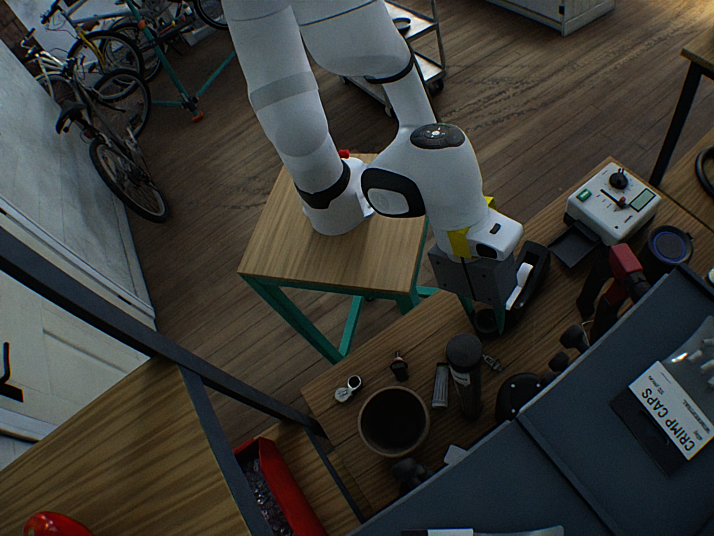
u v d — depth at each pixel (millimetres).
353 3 425
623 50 2346
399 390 662
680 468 232
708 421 236
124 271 2177
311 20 441
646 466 241
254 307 2039
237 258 2232
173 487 360
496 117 2287
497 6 2926
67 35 3513
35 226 1496
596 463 253
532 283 752
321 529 610
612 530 223
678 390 254
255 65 622
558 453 265
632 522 225
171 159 2911
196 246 2365
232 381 550
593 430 265
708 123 1893
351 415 755
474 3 3021
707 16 2355
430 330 802
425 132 535
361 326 1841
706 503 214
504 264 614
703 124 1899
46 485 390
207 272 2238
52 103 2488
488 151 2171
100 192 2515
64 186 2018
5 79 1895
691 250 614
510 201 1974
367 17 439
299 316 1253
